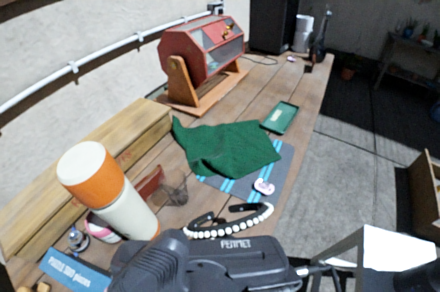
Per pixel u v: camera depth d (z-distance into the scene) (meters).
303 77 0.930
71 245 0.372
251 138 0.627
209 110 0.761
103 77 0.669
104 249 0.404
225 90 0.831
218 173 0.541
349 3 1.994
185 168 0.565
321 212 1.151
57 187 0.419
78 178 0.209
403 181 1.219
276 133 0.636
